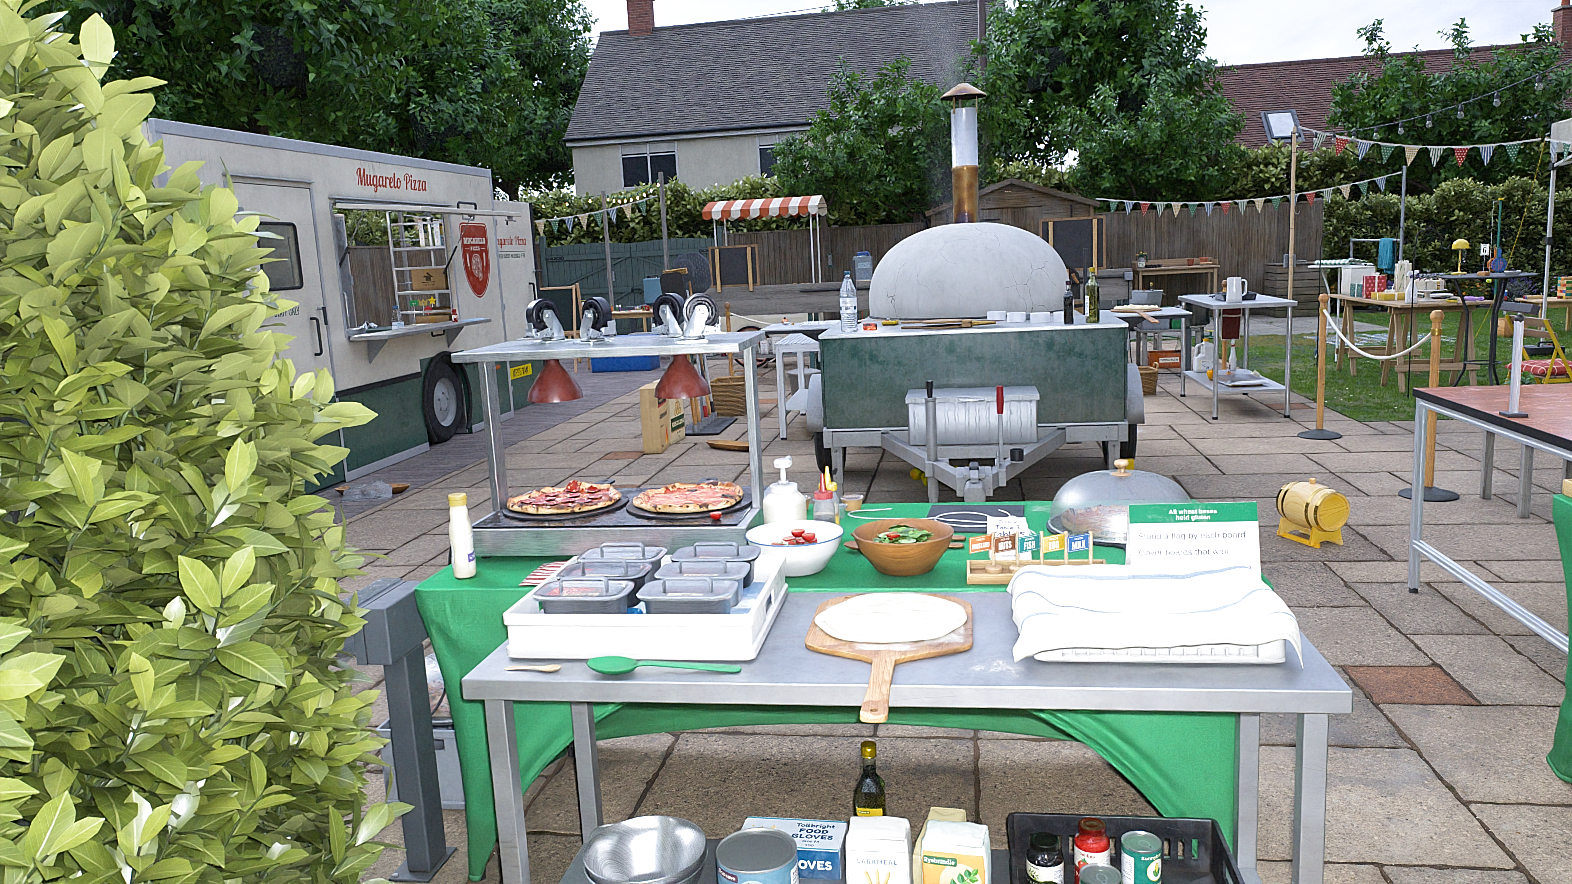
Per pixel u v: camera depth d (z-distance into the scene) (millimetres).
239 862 1816
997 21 26390
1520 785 2779
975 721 3088
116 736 1584
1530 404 3660
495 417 2773
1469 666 3528
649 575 2183
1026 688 1729
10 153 1562
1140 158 20562
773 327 7579
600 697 1848
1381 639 3792
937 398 5248
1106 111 20185
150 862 1475
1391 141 20108
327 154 7469
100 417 1580
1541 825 2593
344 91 15081
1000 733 3224
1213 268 17303
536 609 2083
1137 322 7092
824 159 17218
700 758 3165
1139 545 2208
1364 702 3305
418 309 16038
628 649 1920
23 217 1520
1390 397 8920
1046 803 2812
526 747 2479
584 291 19658
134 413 1673
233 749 1747
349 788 1941
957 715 3092
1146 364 11492
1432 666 3546
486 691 1880
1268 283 17473
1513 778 2815
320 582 1958
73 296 1569
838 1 39666
